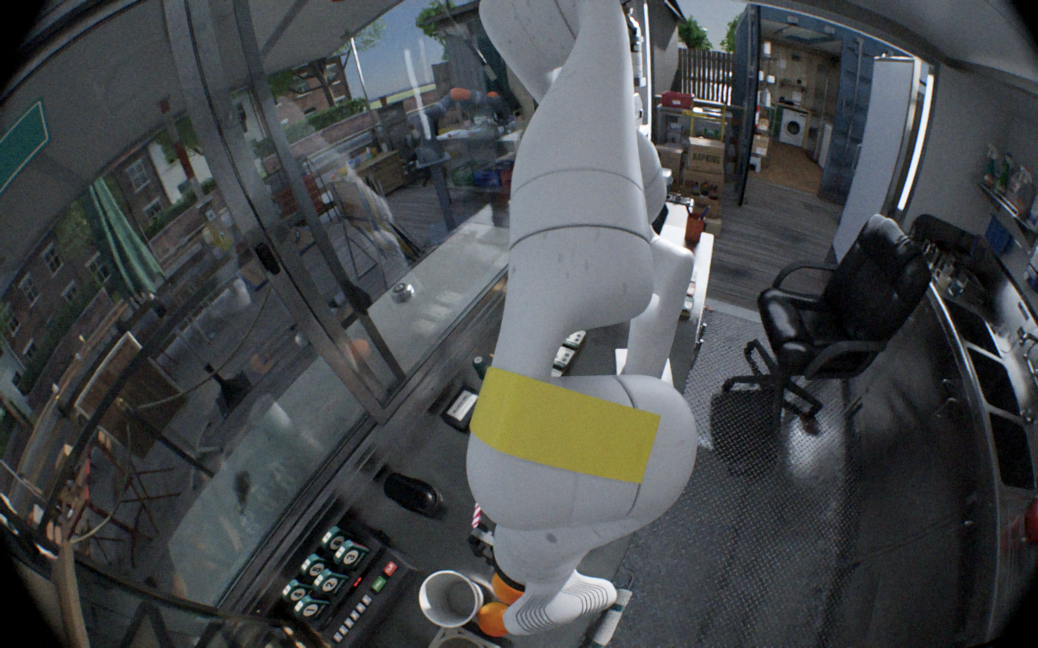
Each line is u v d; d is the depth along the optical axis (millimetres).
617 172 132
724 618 784
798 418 1362
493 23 187
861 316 984
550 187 132
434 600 368
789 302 1303
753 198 3254
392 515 539
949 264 706
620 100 144
